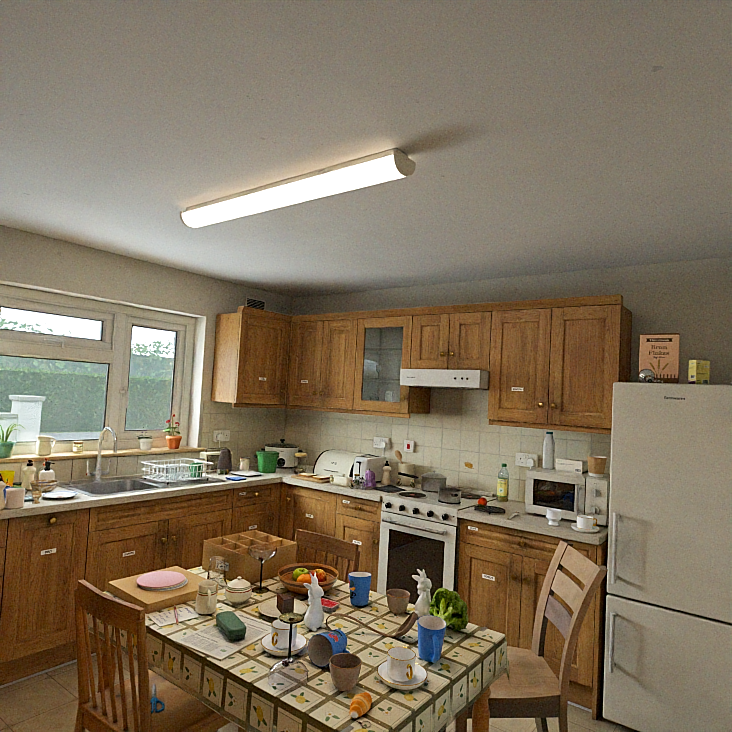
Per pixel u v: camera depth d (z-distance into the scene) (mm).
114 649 2023
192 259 3728
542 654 2363
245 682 1504
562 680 2059
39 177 2356
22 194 2587
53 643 2823
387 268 3687
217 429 4364
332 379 4254
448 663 1653
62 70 1531
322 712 1365
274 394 4445
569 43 1302
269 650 1634
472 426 3835
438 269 3638
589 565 2188
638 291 3249
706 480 2447
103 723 1746
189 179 2288
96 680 2802
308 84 1535
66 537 2870
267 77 1511
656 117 1610
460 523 3198
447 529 3212
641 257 3094
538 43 1308
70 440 3607
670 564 2509
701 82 1428
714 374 2986
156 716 1789
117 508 3090
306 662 1613
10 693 2647
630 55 1335
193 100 1654
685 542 2479
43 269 3315
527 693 2050
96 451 3673
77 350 3615
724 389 2430
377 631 1824
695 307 3063
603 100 1536
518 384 3333
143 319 4014
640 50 1314
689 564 2464
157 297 3931
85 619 1795
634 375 3230
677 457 2522
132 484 3605
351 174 1994
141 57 1450
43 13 1296
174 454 4052
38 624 2765
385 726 1324
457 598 1876
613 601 2643
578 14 1205
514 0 1173
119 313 3844
